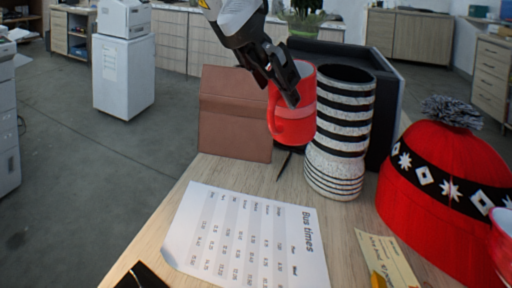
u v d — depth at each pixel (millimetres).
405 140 492
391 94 610
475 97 3114
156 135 2632
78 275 1274
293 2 1810
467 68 4316
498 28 3007
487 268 388
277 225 497
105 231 1539
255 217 517
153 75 3168
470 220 399
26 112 2794
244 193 584
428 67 4926
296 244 455
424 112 492
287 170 660
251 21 344
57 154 2195
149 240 459
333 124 548
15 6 5489
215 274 403
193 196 571
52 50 4669
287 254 437
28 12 5789
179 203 550
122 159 2232
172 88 3780
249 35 347
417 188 448
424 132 465
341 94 538
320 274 403
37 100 3089
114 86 2803
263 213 526
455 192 412
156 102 3334
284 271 408
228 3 313
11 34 2788
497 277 385
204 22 3855
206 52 3863
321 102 574
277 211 531
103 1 2878
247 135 694
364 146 540
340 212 523
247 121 692
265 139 682
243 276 401
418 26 4906
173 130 2740
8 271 1264
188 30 3975
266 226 495
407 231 452
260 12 301
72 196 1775
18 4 5552
